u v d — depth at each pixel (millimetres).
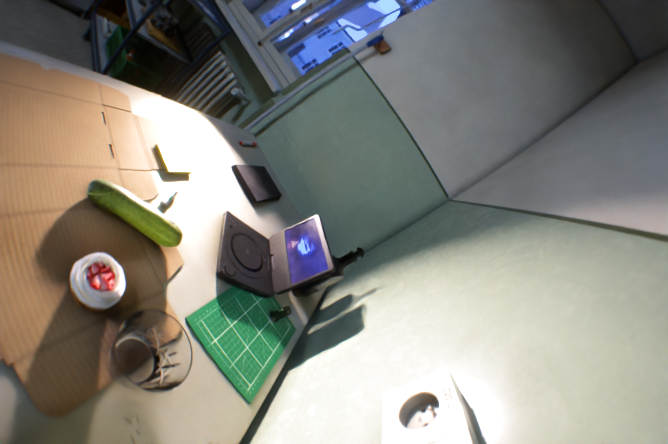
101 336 165
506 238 402
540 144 818
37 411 66
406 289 495
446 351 253
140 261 267
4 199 105
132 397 158
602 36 710
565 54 807
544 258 271
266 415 302
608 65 737
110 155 282
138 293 240
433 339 290
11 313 84
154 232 285
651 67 445
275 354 412
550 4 769
